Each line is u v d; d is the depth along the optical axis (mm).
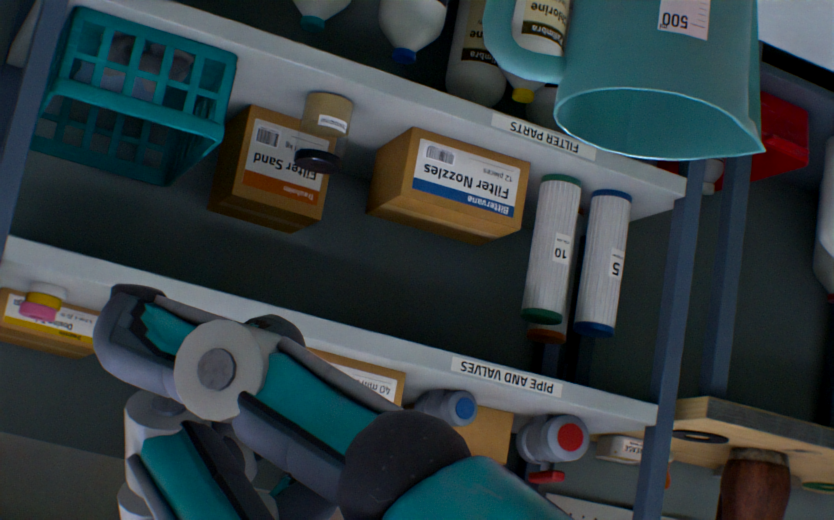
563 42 2360
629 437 2500
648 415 2194
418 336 2528
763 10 764
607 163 2234
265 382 142
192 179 2376
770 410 2881
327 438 138
